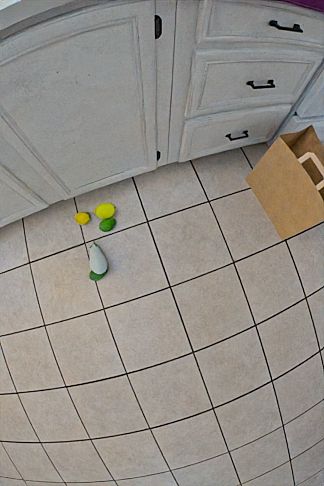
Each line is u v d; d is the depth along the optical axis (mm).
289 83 629
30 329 920
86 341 911
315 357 865
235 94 648
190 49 451
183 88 586
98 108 548
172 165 1116
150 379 869
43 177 730
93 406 831
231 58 483
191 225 1039
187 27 384
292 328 910
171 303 954
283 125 928
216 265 992
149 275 985
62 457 738
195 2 319
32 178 736
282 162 800
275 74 576
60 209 1064
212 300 955
